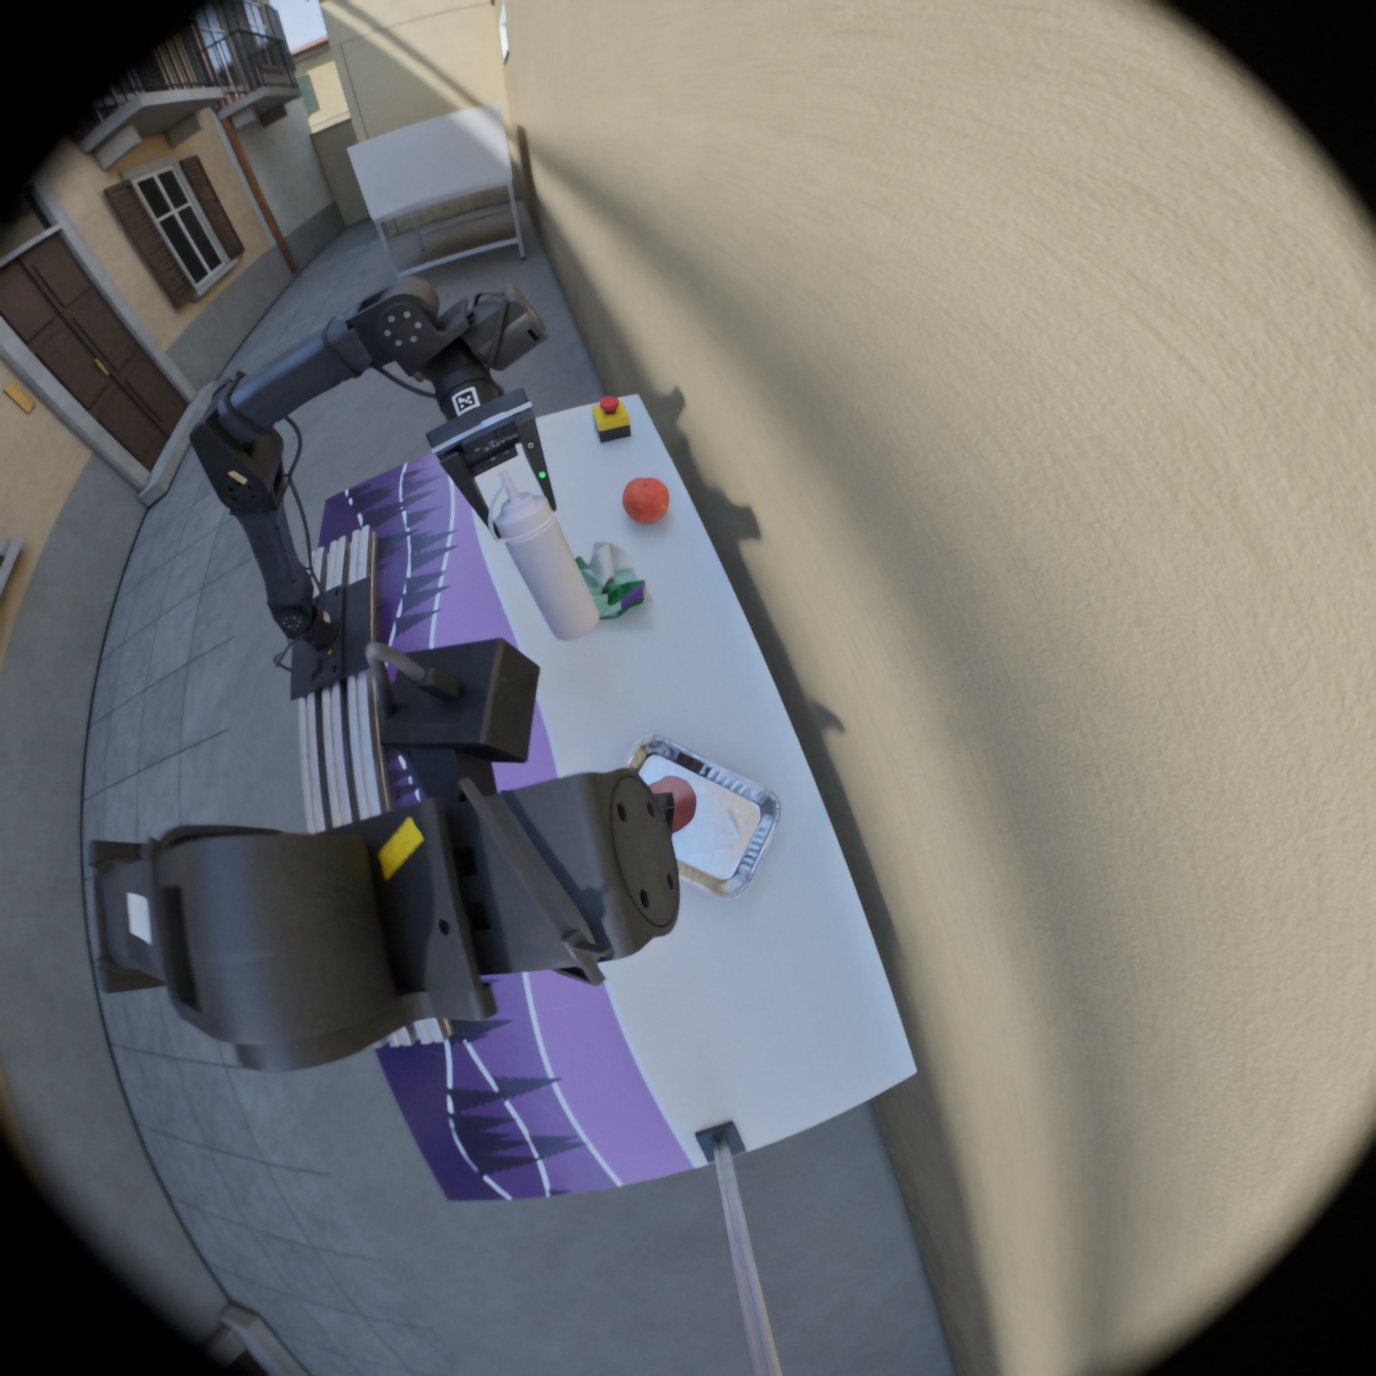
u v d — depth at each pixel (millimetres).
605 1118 425
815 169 253
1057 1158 239
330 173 3482
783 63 175
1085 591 226
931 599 398
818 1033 482
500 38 1454
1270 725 108
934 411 302
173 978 54
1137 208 73
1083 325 147
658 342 929
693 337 721
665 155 465
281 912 66
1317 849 74
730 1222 254
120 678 1318
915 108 132
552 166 1369
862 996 501
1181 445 126
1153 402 131
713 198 427
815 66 157
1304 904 75
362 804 521
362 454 1844
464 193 2030
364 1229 612
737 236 432
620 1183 382
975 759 391
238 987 52
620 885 113
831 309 356
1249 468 92
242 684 1375
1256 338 59
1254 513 97
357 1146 788
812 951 525
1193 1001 140
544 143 1349
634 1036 475
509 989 487
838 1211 816
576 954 94
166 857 62
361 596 628
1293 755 94
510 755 166
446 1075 427
